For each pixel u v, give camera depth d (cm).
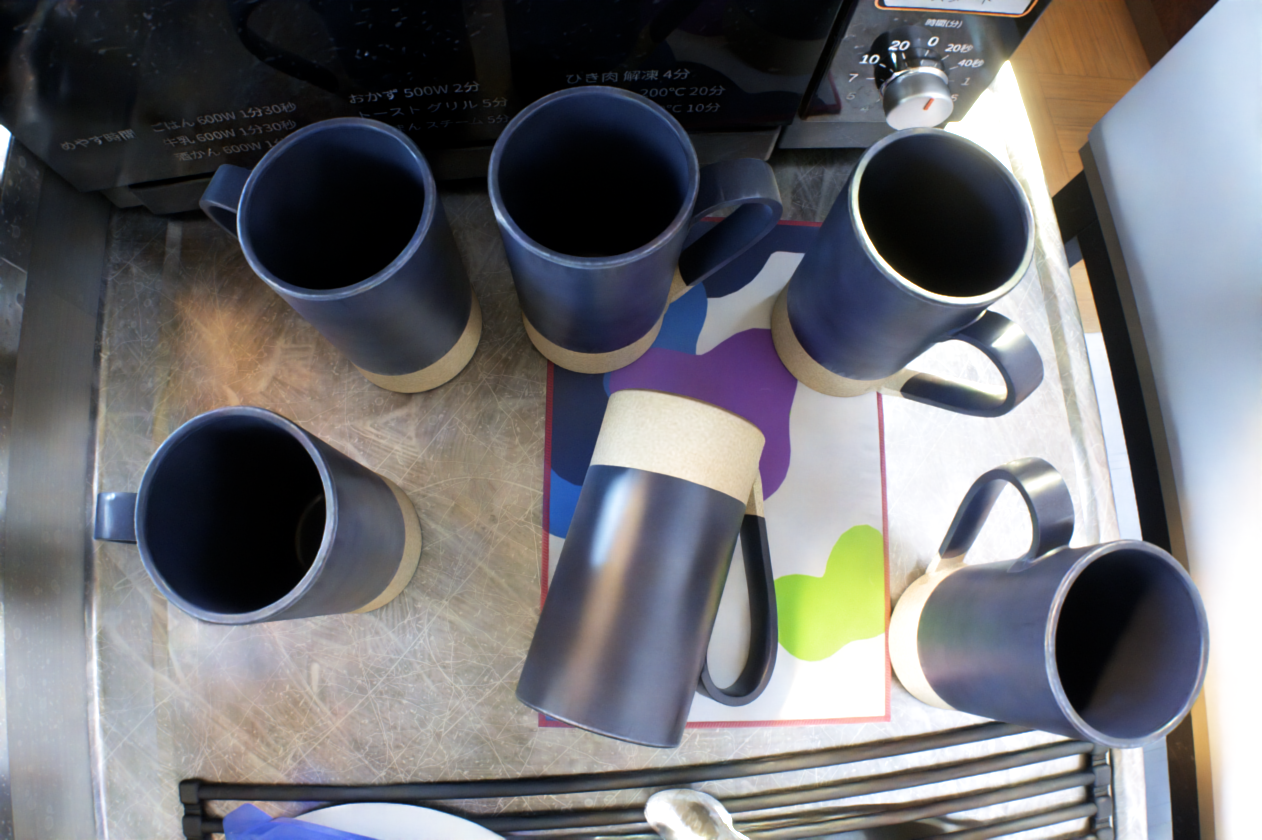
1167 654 28.3
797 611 41.0
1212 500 45.5
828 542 41.8
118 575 40.5
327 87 34.8
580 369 42.6
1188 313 46.5
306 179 32.6
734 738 39.9
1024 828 38.1
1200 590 46.8
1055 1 150.6
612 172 36.1
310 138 30.4
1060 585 26.6
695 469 34.7
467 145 45.3
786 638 40.7
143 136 36.2
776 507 42.1
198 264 44.8
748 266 44.9
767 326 44.2
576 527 36.1
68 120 33.7
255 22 29.7
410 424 43.1
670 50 34.7
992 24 33.2
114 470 41.8
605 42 33.8
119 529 28.8
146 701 39.2
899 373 40.8
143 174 39.6
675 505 34.2
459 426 43.1
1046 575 28.2
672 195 33.6
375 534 32.4
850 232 29.7
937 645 34.9
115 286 44.1
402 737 39.6
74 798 35.6
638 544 33.9
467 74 35.2
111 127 34.9
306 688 40.0
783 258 45.1
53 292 38.5
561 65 35.2
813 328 37.5
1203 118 42.2
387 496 36.3
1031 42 147.8
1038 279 45.6
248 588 33.1
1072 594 34.4
